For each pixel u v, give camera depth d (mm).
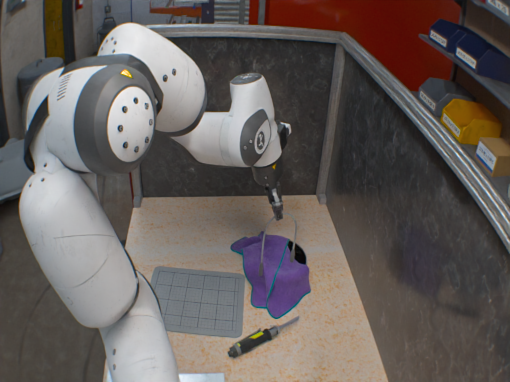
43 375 1547
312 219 1414
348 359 960
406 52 1497
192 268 1184
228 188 1470
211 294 1106
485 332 527
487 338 517
